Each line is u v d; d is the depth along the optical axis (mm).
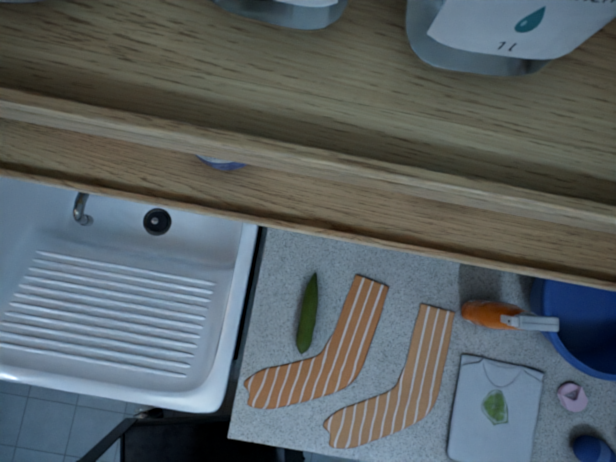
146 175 542
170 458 1603
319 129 229
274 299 968
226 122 227
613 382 989
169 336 1034
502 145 234
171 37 230
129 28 229
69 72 225
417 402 957
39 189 1139
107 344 1006
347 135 230
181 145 231
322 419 947
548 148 235
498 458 947
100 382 950
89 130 234
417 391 959
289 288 973
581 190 233
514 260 555
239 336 1183
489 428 955
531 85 238
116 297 1069
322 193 551
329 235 535
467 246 554
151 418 1651
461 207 559
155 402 951
